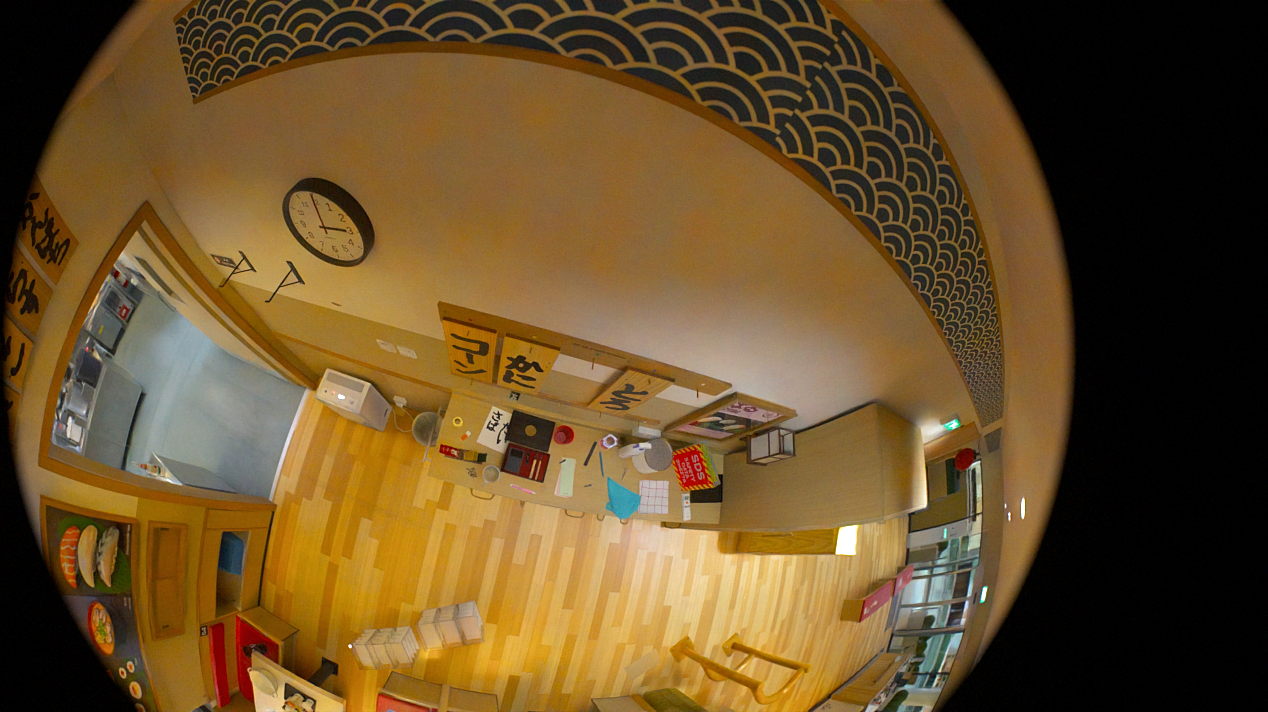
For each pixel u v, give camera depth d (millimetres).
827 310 560
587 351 982
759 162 353
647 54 263
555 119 394
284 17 170
